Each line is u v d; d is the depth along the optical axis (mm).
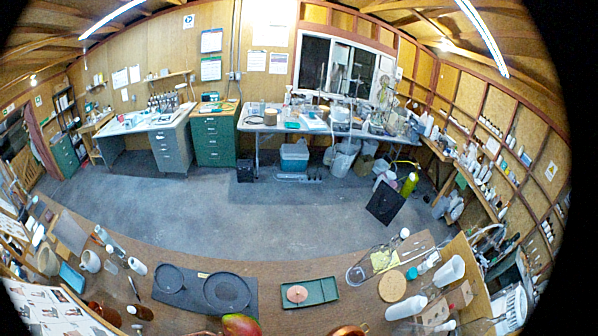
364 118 2006
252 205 1868
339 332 286
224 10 1409
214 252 1386
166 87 1963
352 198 2013
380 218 1706
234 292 448
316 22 1639
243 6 1403
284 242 1542
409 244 577
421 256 509
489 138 879
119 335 95
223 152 2118
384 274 477
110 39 1143
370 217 1777
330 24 1583
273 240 1553
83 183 1616
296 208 1873
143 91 1913
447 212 1524
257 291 461
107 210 1416
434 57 1575
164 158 1844
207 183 2064
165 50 1612
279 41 1758
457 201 1377
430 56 1650
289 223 1717
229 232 1579
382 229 1631
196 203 1806
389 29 1484
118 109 1975
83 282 217
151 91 1947
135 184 1878
